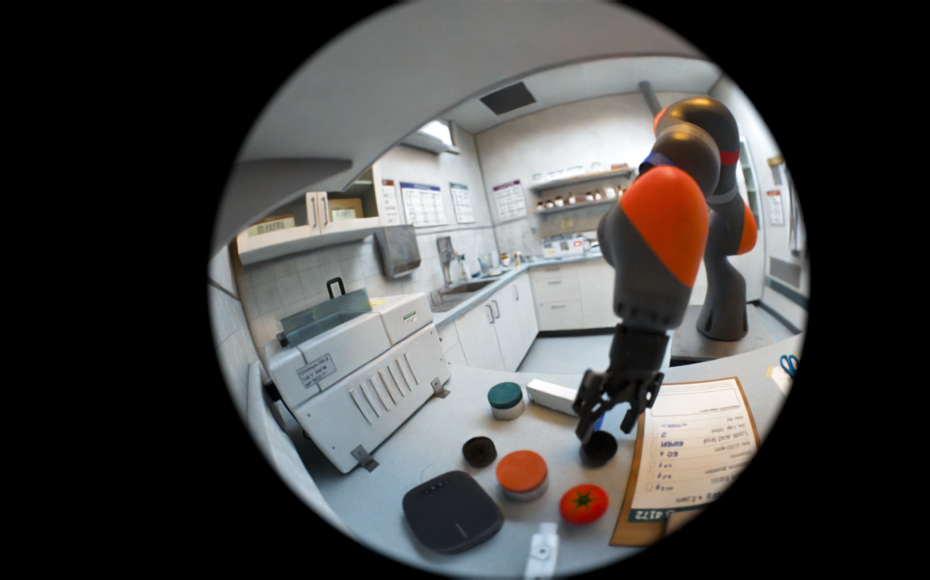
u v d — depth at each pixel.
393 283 1.453
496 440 0.312
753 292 1.428
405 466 0.255
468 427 0.352
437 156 1.997
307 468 0.185
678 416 0.235
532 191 2.628
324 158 0.148
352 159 0.180
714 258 0.506
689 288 0.188
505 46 0.087
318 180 0.146
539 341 2.469
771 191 0.899
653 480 0.154
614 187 2.262
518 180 2.685
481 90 0.138
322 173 0.148
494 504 0.169
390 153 1.435
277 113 0.054
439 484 0.201
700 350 0.499
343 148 0.150
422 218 1.779
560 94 1.930
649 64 1.117
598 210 2.411
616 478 0.185
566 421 0.325
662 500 0.118
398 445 0.305
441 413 0.400
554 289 2.283
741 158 1.231
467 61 0.097
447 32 0.064
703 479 0.110
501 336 1.637
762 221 1.194
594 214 2.443
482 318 1.427
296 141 0.097
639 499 0.136
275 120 0.058
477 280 2.020
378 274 1.338
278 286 0.688
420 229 1.760
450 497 0.180
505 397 0.362
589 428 0.219
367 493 0.181
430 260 1.837
